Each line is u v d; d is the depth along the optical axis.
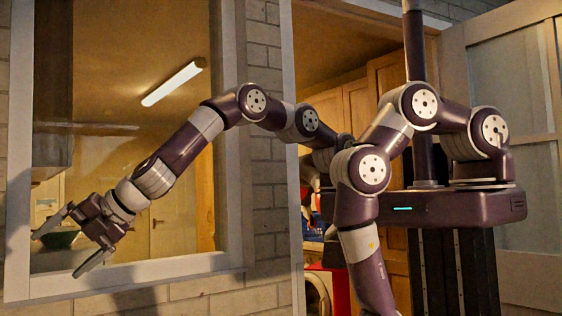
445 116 0.763
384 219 0.886
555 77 1.482
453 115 0.769
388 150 0.723
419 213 0.829
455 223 0.789
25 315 0.906
